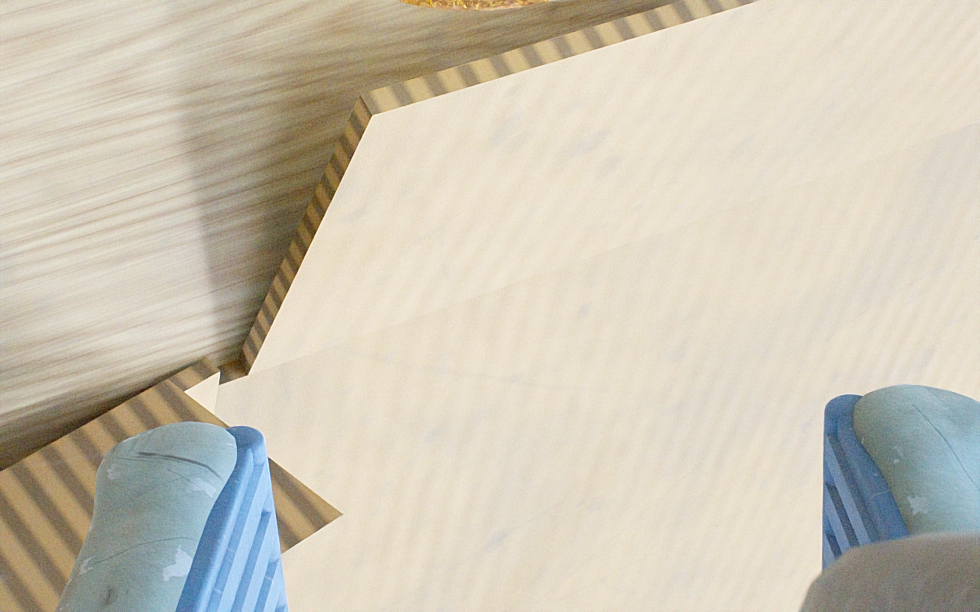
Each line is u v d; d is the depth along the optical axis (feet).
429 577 1.706
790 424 1.863
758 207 1.582
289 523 1.249
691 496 1.858
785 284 1.685
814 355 1.797
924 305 1.841
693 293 1.618
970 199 1.751
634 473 1.771
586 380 1.623
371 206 1.256
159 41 1.156
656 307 1.603
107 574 0.587
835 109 1.493
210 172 1.252
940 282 1.827
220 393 1.384
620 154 1.373
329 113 1.272
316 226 1.248
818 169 1.582
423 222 1.313
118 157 1.202
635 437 1.728
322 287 1.323
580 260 1.503
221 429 0.634
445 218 1.324
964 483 0.597
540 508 1.726
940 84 1.553
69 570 1.215
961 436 0.610
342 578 1.633
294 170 1.291
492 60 1.198
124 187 1.221
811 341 1.776
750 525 1.965
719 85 1.356
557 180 1.359
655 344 1.641
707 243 1.579
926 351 1.907
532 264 1.464
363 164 1.203
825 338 1.786
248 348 1.373
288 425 1.451
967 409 0.622
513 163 1.303
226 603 0.593
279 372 1.402
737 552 1.991
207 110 1.214
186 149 1.227
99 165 1.198
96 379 1.329
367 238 1.293
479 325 1.491
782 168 1.543
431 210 1.303
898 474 0.600
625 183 1.420
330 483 1.530
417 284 1.394
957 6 1.439
